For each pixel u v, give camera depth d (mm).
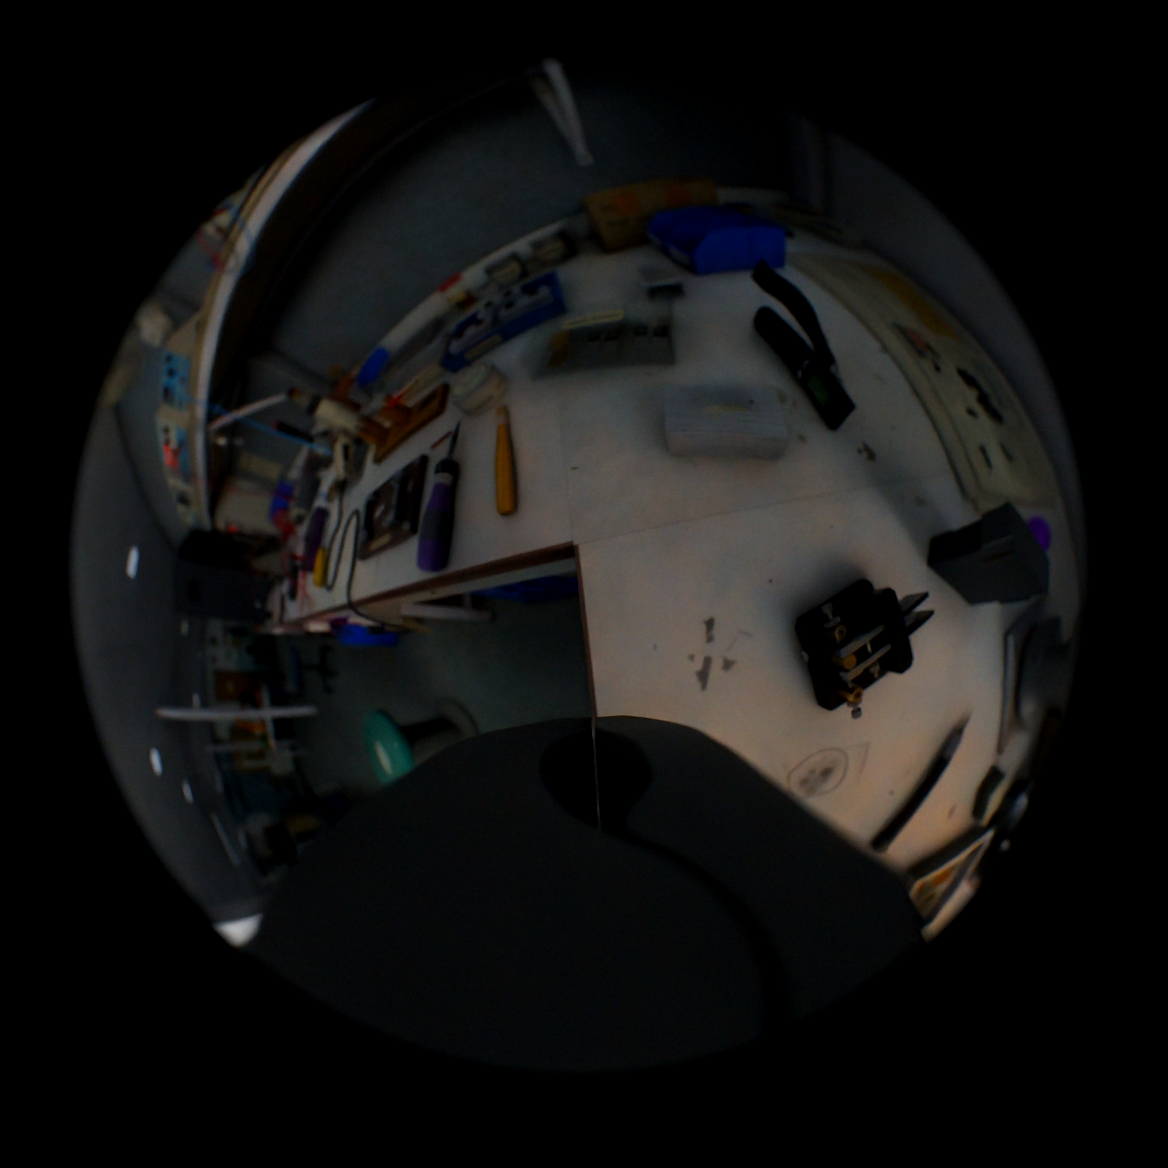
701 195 146
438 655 1353
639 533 198
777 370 170
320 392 588
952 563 70
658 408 210
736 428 152
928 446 96
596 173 180
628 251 295
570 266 345
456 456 301
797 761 120
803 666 136
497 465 246
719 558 173
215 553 570
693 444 178
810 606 141
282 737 2647
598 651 194
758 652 151
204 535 542
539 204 266
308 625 585
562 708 1039
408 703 1410
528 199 247
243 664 3342
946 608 81
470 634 1283
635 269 271
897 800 62
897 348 99
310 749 2390
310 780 2494
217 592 546
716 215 151
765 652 149
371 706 1598
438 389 346
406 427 359
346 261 241
